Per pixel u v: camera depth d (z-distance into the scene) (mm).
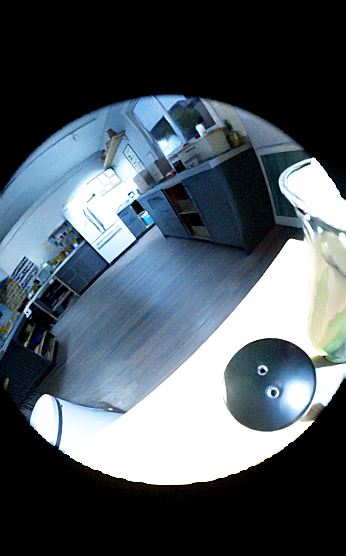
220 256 1614
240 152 915
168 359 1140
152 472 82
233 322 149
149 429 116
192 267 1765
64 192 2990
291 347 51
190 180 1160
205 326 1161
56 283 3702
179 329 1281
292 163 795
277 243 1263
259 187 1145
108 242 3379
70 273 3273
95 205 2925
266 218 1339
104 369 1437
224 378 60
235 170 962
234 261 1444
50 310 3234
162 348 1243
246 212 1172
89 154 2783
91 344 1884
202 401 114
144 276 2286
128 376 1223
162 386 143
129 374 1235
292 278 138
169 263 2125
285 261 156
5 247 2644
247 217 1198
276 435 66
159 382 1041
